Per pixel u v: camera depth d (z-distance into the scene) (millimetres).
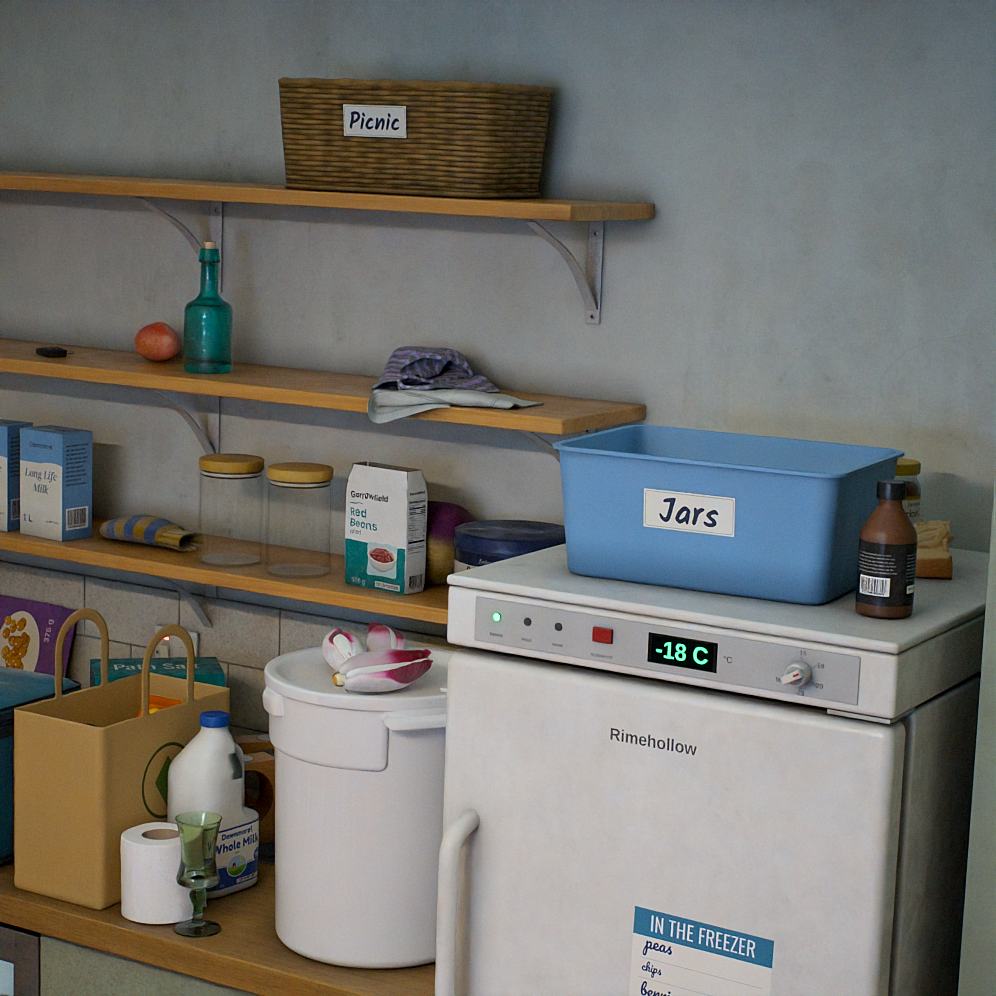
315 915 2859
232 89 3470
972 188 2877
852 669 2354
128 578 3695
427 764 2820
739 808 2442
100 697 3230
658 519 2559
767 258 3037
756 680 2414
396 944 2849
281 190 3155
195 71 3504
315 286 3431
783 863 2422
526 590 2552
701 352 3104
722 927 2470
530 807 2583
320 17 3370
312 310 3440
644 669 2486
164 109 3544
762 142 3021
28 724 3067
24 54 3683
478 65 3237
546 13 3170
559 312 3214
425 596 3174
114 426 3673
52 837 3068
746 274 3055
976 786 2432
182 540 3473
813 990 2420
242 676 3582
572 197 3182
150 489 3648
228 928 2988
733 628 2423
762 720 2415
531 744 2572
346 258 3396
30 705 3107
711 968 2482
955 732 2508
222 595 3596
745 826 2440
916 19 2889
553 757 2559
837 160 2968
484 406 3052
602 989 2560
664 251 3116
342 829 2823
